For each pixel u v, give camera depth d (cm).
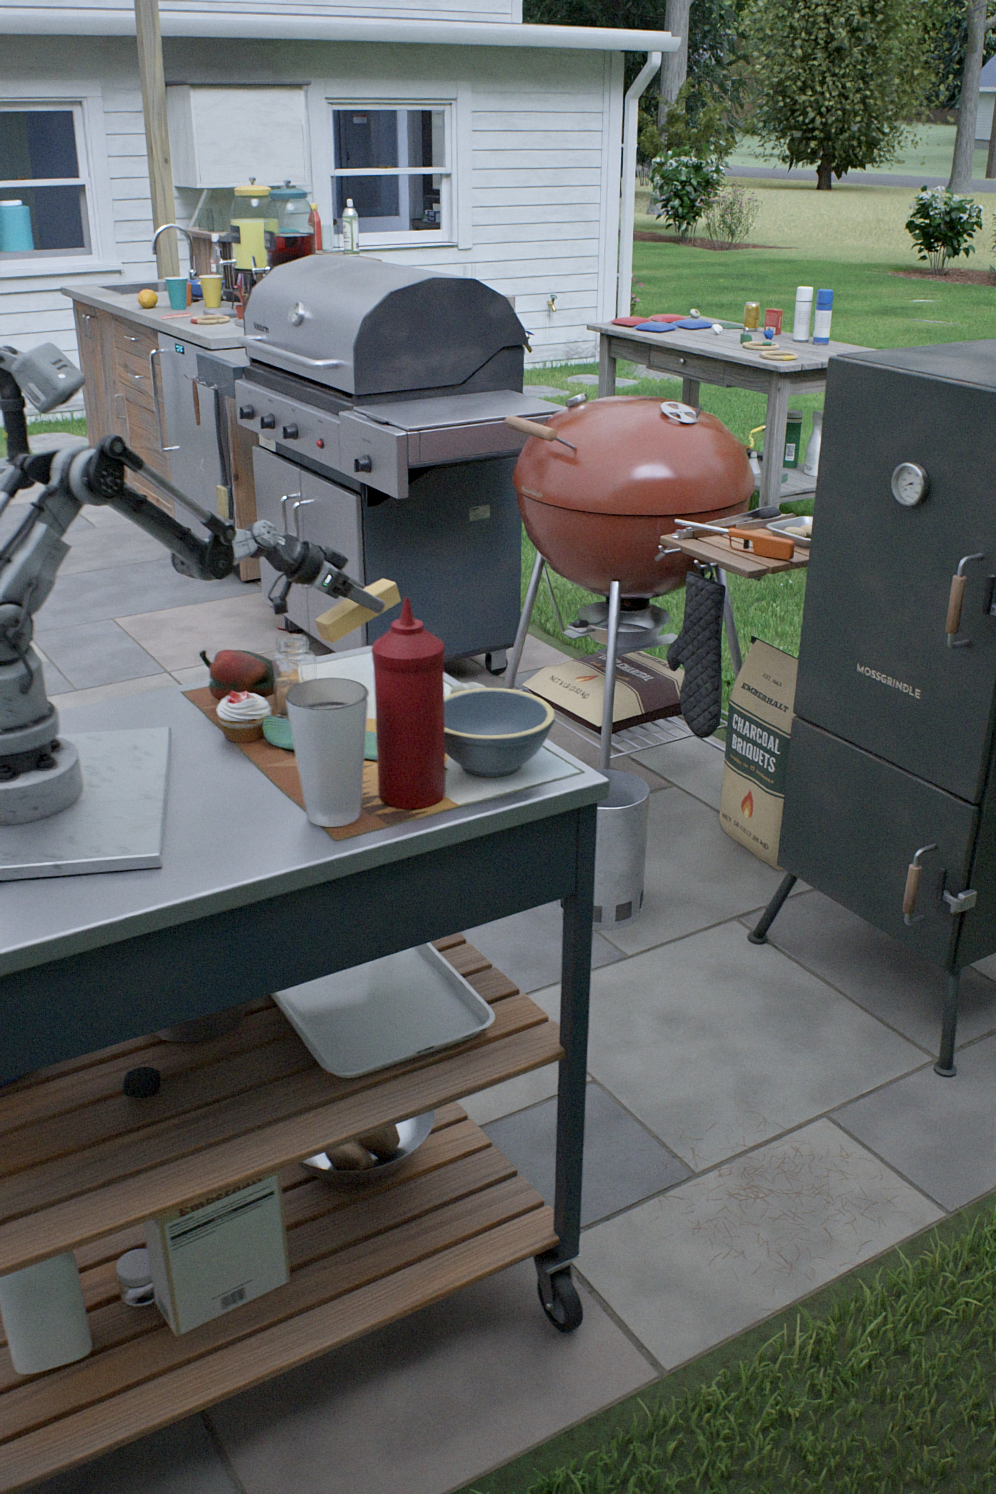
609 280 945.1
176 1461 177.4
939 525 224.6
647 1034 262.6
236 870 141.6
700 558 286.3
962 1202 221.1
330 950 149.9
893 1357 190.4
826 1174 227.4
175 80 748.0
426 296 362.9
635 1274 207.5
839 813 261.5
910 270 1581.6
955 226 1503.4
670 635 345.1
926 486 224.0
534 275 913.2
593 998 273.3
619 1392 188.0
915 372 223.2
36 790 146.3
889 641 240.3
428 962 196.0
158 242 652.9
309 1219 196.4
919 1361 190.7
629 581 316.7
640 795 297.5
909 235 2071.3
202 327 489.7
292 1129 164.1
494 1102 244.1
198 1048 178.3
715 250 1816.0
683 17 2314.9
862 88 3287.9
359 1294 183.1
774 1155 231.6
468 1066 175.3
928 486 224.2
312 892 145.7
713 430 312.3
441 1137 211.8
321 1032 181.1
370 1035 180.6
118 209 757.4
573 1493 172.4
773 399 526.7
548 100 871.1
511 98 857.3
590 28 841.4
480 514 399.3
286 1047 178.6
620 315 954.4
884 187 3622.7
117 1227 149.9
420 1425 183.0
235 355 441.0
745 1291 204.4
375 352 361.1
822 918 300.5
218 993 144.0
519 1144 234.1
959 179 3368.4
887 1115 240.8
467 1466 177.3
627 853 289.3
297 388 391.0
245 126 739.8
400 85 814.5
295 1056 176.9
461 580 404.5
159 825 146.7
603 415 312.1
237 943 142.9
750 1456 178.5
